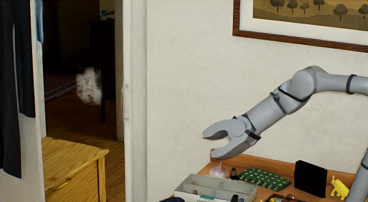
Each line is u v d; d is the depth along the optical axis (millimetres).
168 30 2397
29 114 2655
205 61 2370
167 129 2512
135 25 2350
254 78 2311
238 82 2340
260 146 2373
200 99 2420
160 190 2602
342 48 2130
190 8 2338
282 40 2206
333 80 1631
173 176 2559
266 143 2360
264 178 2268
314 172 2166
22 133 2816
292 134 2310
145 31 2422
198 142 2473
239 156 2382
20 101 2656
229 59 2330
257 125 1736
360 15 2085
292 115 2291
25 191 2902
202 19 2331
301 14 2165
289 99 1707
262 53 2274
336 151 2260
